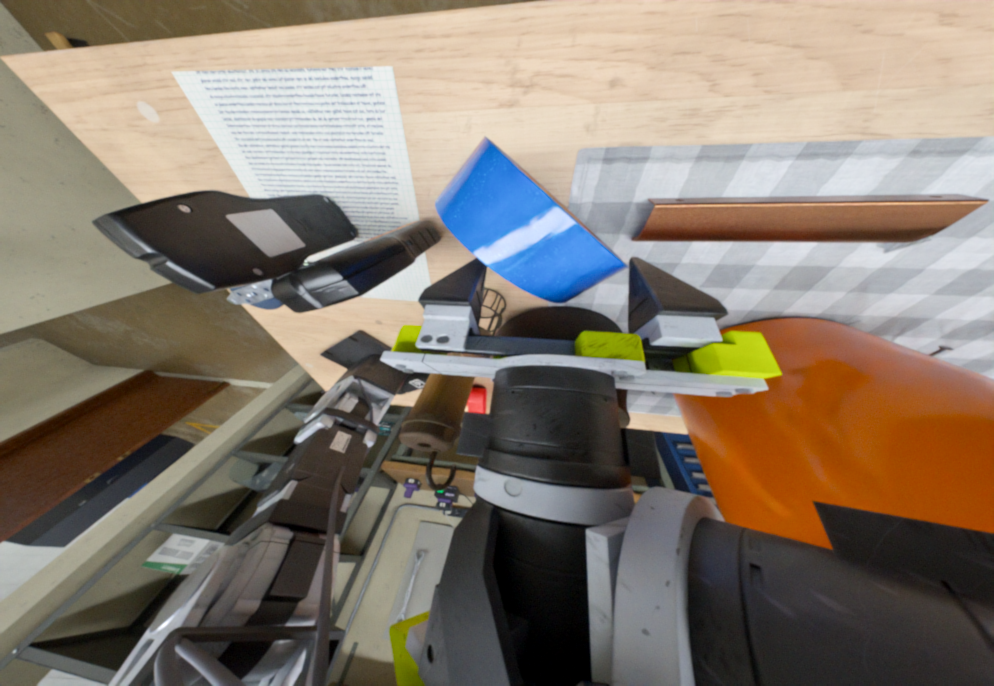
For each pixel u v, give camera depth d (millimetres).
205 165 230
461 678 54
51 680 879
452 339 117
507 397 99
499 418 97
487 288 289
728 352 99
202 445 1493
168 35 779
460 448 96
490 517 76
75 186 932
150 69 184
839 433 162
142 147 225
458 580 66
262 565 150
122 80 191
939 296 231
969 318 243
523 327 282
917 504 126
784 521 158
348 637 1141
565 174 199
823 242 202
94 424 2263
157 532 1258
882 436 150
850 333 227
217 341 2116
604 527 63
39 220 871
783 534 156
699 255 231
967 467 126
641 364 94
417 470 1321
